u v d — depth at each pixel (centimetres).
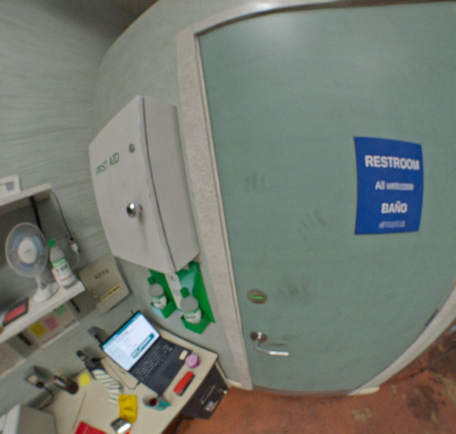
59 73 24.0
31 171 29.6
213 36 23.6
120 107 44.1
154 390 35.7
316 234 30.3
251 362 56.6
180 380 41.6
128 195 32.8
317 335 37.0
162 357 56.4
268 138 28.9
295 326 39.4
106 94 46.6
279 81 23.7
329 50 15.6
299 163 27.9
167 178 33.6
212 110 31.6
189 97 31.3
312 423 28.5
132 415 18.9
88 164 59.9
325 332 35.4
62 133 41.7
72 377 23.4
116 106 45.1
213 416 50.1
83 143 54.9
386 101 14.5
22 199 19.8
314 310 35.2
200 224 40.6
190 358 54.5
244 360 55.9
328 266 30.8
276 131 27.8
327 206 27.8
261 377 60.2
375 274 25.6
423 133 11.4
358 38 9.9
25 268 19.4
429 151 11.7
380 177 20.8
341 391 40.4
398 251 21.6
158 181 31.2
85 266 56.6
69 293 32.4
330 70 18.1
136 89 38.6
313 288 33.7
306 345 39.9
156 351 59.7
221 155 34.2
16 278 19.6
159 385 39.2
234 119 30.4
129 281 80.3
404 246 20.6
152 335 66.2
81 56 29.6
